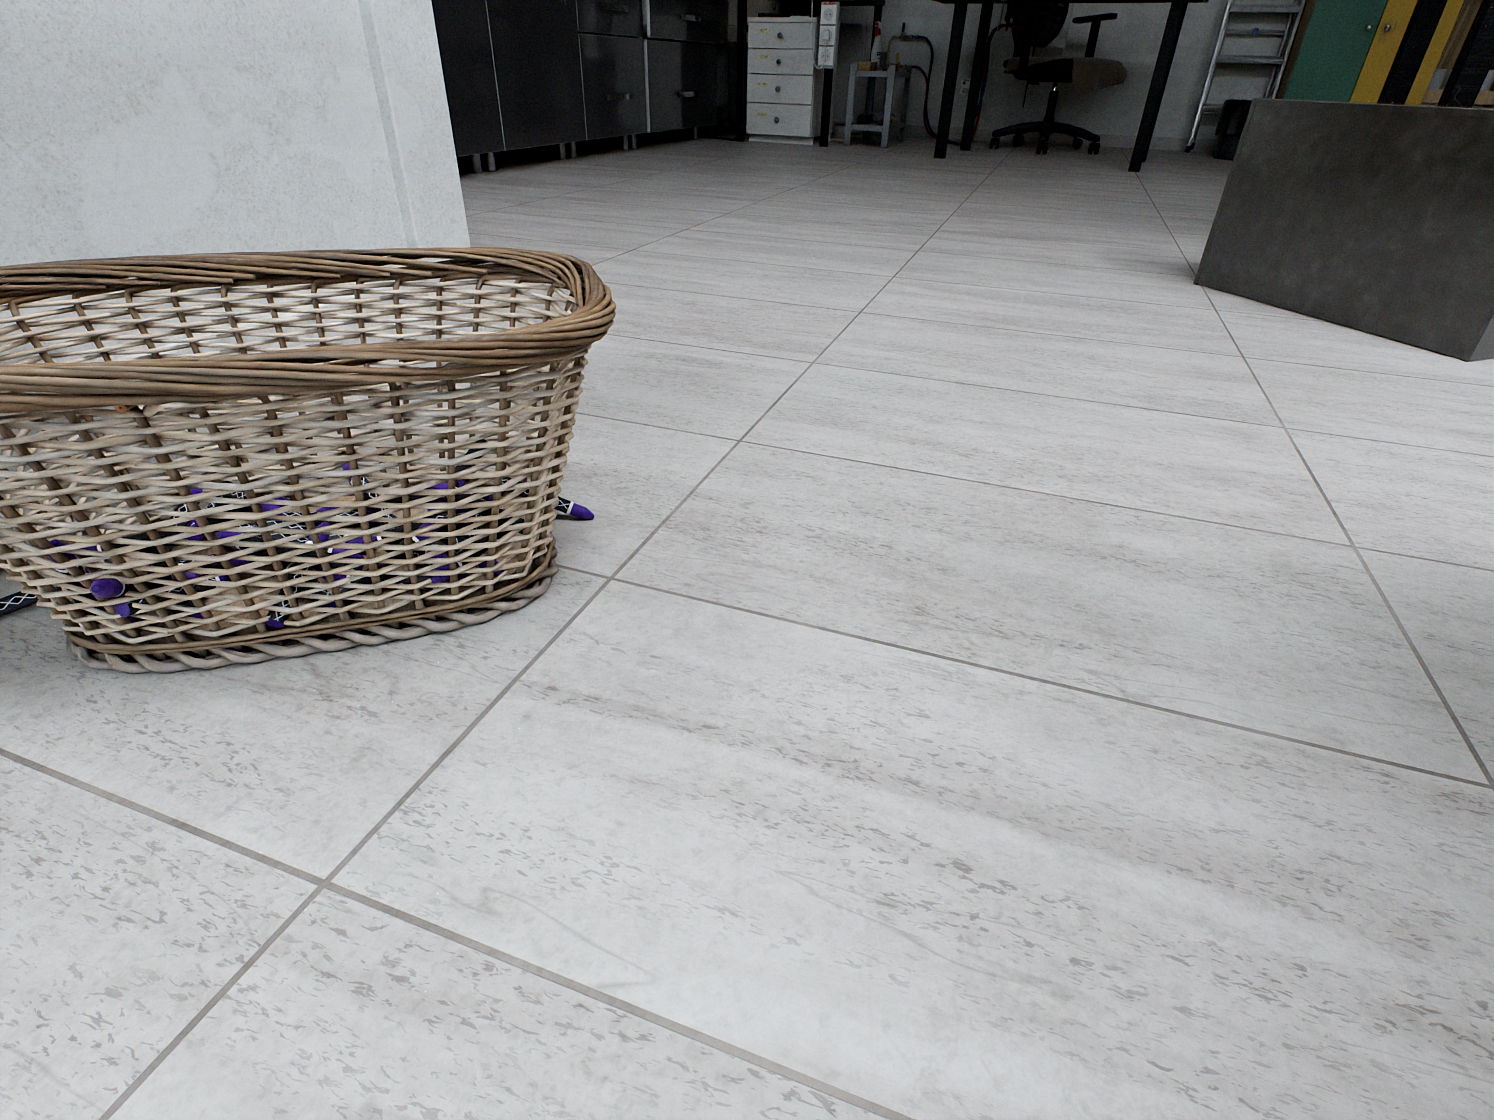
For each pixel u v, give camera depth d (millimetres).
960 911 397
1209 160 4230
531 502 562
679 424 929
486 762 474
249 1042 336
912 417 966
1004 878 414
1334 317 1391
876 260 1766
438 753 479
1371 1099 328
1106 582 660
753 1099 323
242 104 749
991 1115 320
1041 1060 338
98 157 646
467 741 488
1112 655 577
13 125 590
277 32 767
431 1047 337
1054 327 1330
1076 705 530
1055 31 4442
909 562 680
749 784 464
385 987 358
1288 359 1208
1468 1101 329
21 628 572
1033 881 413
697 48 4175
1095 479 829
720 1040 342
